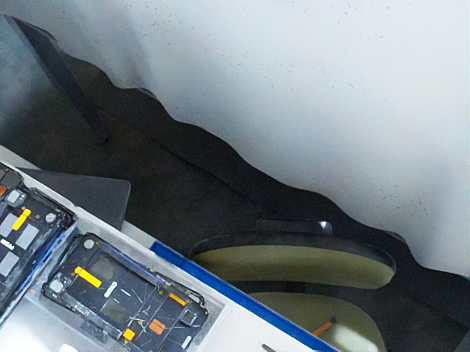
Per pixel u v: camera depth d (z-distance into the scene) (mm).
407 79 696
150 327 655
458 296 1679
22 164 1260
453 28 595
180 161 2160
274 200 1826
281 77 860
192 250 1169
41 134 2252
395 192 995
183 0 864
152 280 668
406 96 727
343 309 1423
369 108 801
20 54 2383
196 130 1931
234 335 688
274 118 985
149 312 661
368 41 682
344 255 1098
